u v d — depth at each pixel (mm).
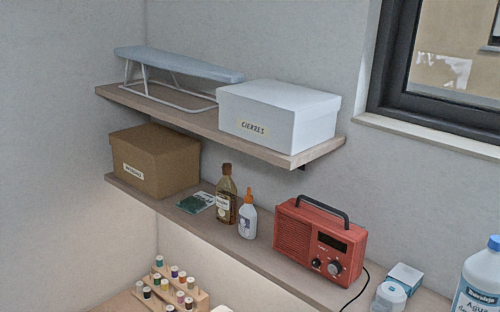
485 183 857
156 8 1384
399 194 989
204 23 1258
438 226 947
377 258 1078
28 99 1234
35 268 1409
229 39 1210
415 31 968
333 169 1093
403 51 992
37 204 1348
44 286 1453
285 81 1119
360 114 1027
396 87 1026
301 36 1049
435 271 981
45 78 1252
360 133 1014
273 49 1117
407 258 1021
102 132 1444
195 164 1388
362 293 977
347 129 1034
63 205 1417
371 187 1034
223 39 1225
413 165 947
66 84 1303
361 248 970
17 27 1157
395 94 1033
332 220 1008
